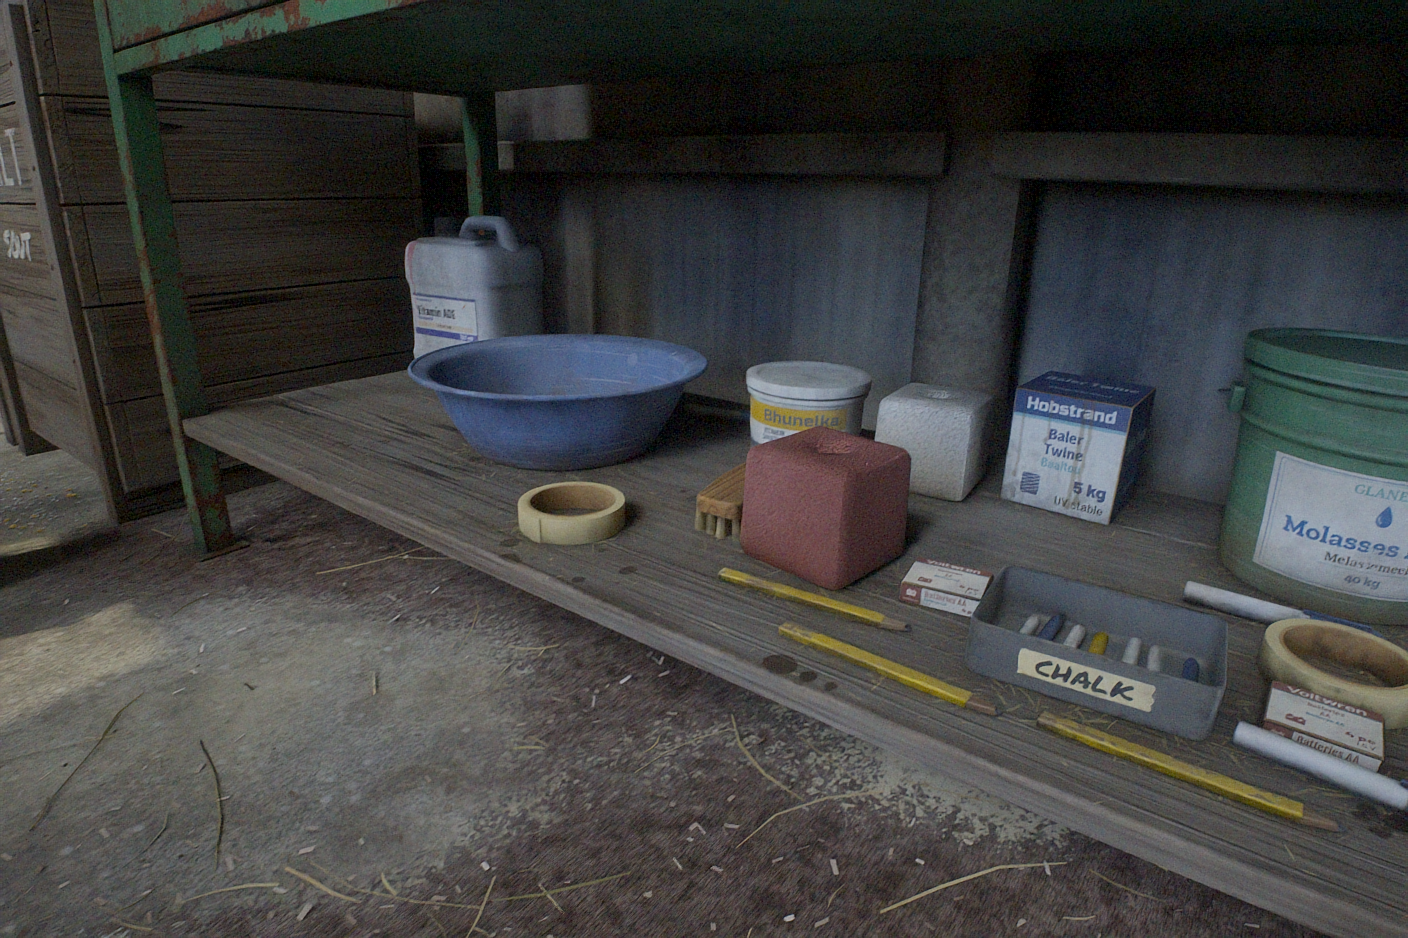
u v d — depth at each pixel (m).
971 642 0.518
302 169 1.286
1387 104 0.817
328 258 1.358
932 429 0.799
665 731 0.772
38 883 0.570
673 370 1.000
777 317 1.352
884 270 1.202
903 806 0.684
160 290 0.979
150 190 0.944
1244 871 0.370
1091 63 0.972
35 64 0.977
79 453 1.293
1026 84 0.919
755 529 0.662
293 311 1.329
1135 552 0.711
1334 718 0.451
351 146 1.344
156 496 1.229
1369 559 0.573
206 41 0.740
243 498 1.308
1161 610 0.537
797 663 0.533
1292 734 0.444
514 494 0.810
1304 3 0.528
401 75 1.066
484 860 0.615
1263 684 0.515
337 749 0.734
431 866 0.608
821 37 0.755
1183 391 1.014
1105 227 1.007
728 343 1.415
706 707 0.812
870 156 1.015
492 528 0.729
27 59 0.974
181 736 0.740
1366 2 0.510
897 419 0.815
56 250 1.051
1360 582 0.581
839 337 1.277
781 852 0.631
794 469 0.620
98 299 1.094
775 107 1.240
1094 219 1.022
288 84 1.236
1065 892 0.595
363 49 0.855
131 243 1.112
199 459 1.064
